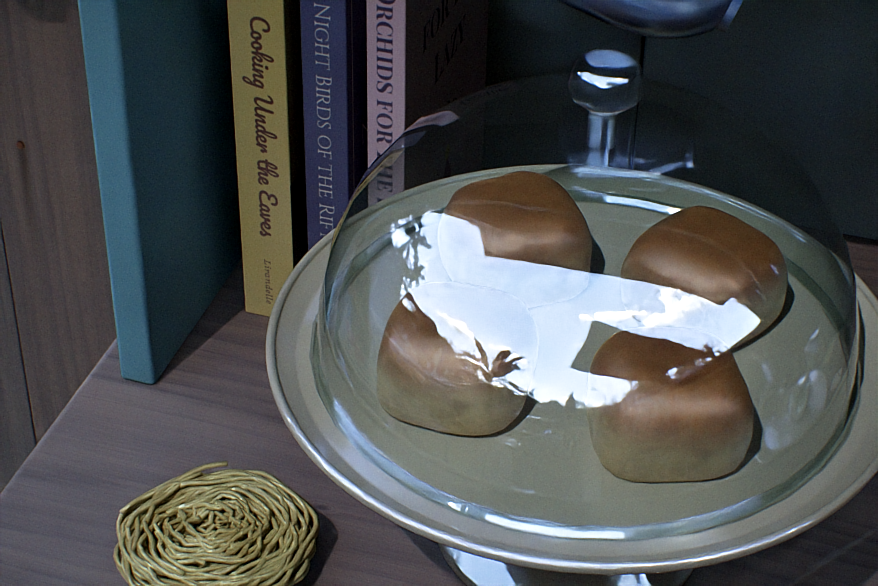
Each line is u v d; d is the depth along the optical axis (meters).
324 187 0.910
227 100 0.944
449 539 0.678
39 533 0.838
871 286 1.007
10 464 1.428
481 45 0.993
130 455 0.883
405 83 0.858
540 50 1.037
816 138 1.015
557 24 1.023
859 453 0.731
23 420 1.392
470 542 0.676
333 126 0.886
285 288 0.803
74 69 1.172
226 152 0.958
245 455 0.884
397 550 0.833
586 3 0.738
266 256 0.949
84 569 0.820
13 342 1.343
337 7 0.844
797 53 0.988
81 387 0.926
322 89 0.875
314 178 0.908
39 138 1.216
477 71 0.996
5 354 1.354
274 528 0.812
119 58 0.807
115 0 0.790
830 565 0.830
